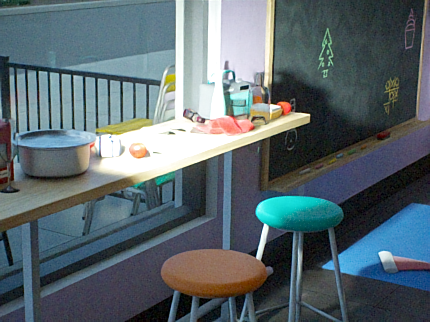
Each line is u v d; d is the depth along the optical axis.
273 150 4.715
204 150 3.183
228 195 4.060
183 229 4.177
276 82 4.626
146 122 5.159
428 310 4.416
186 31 4.179
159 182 4.963
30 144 2.728
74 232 5.481
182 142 3.274
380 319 4.303
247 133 3.461
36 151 2.733
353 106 5.515
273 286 4.687
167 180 5.007
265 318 4.293
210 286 2.708
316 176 4.937
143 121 5.185
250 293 2.820
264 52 4.516
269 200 3.574
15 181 2.742
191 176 4.339
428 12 6.450
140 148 3.012
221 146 3.275
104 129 4.957
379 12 5.632
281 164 4.817
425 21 6.328
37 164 2.744
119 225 4.157
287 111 3.793
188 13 4.152
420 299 4.549
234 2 4.201
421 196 6.368
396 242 5.360
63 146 2.714
